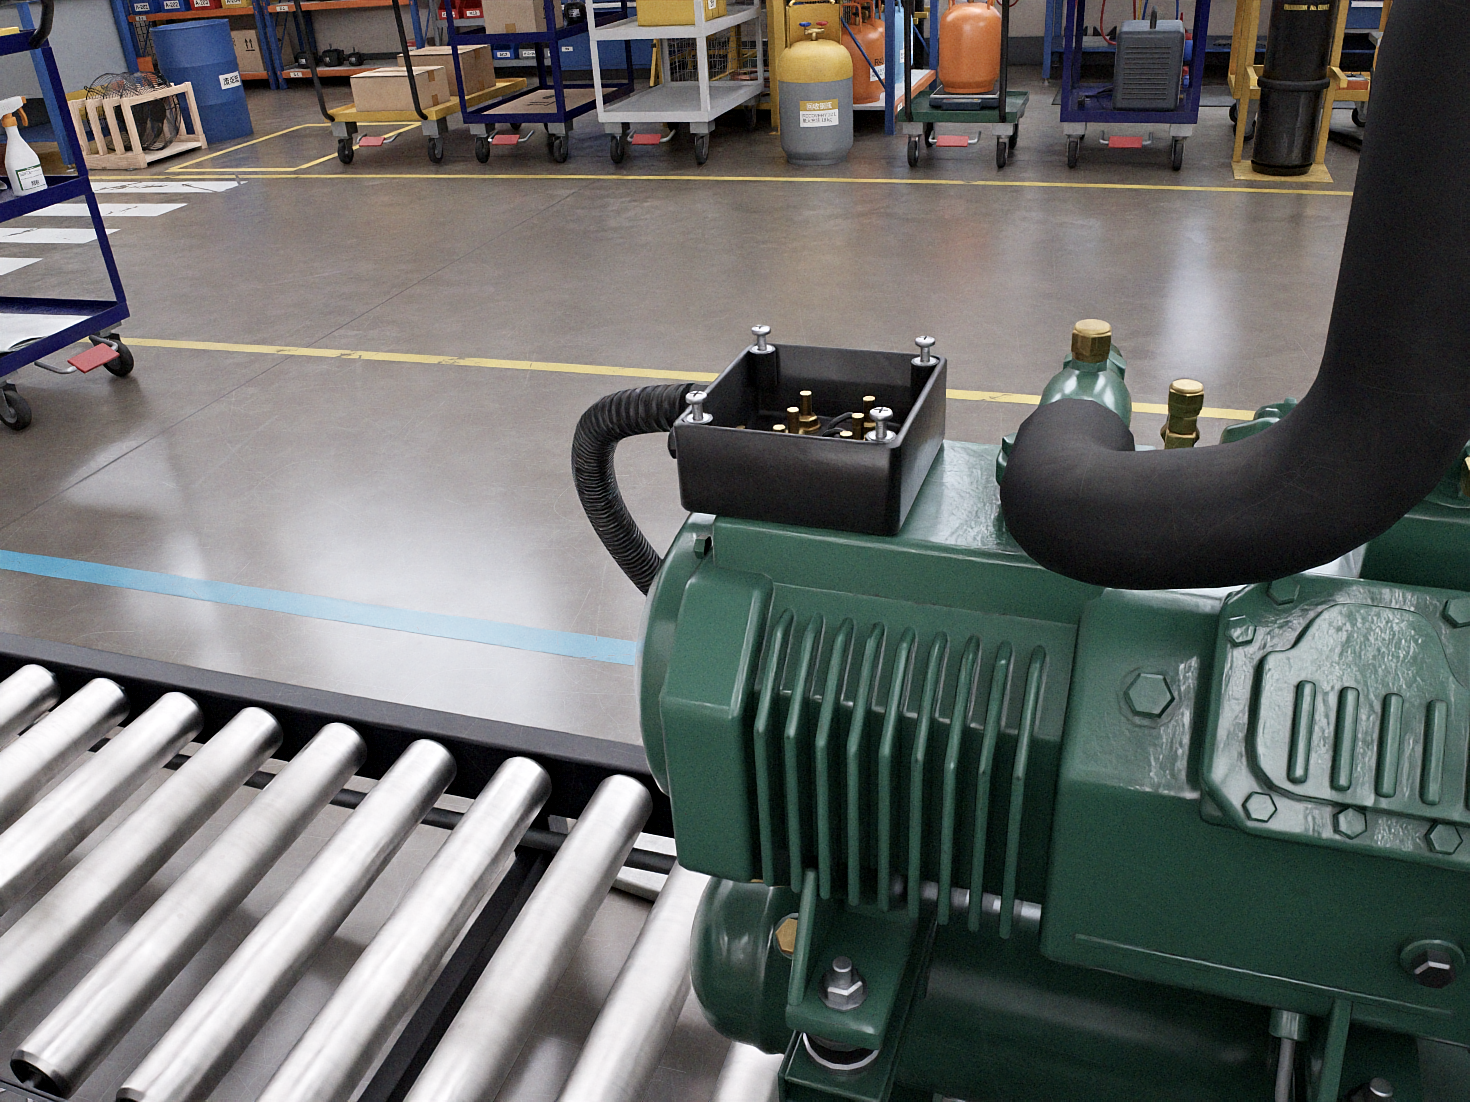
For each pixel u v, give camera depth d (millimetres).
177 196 5096
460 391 2829
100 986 966
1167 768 462
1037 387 2645
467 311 3372
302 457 2547
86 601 2060
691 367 2875
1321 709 407
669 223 4103
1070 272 3366
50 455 2649
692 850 566
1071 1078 630
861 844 530
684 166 4920
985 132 5205
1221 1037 608
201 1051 914
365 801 1157
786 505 522
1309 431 369
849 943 582
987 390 2645
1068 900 502
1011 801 482
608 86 5690
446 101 5483
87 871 1086
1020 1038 637
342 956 1327
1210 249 3495
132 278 3945
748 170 4779
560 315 3287
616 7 7062
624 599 1963
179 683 1364
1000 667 489
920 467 540
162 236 4452
